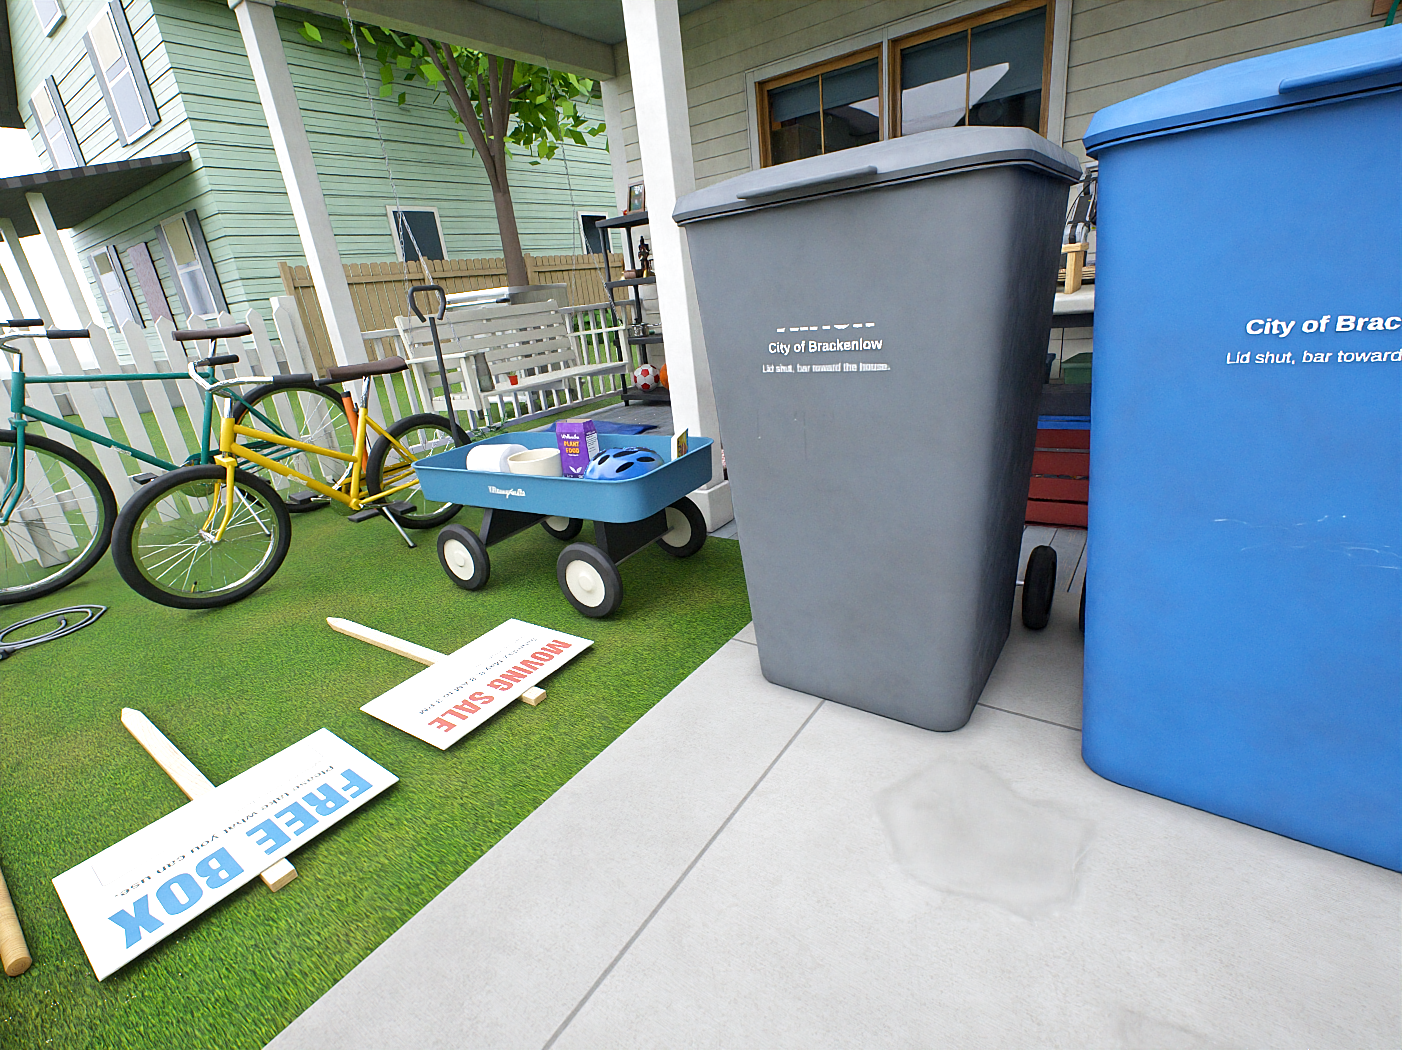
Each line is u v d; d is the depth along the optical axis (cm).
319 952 95.4
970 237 90.0
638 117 201.8
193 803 125.8
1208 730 96.8
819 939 89.1
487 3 391.8
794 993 82.8
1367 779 87.0
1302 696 87.9
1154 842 97.8
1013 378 108.2
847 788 114.5
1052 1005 78.3
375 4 343.5
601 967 88.7
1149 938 84.5
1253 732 93.2
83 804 132.7
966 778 113.8
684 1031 79.9
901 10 368.3
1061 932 86.5
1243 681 91.5
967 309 93.7
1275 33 289.8
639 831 110.4
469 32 387.9
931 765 117.6
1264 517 83.0
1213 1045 72.7
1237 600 88.2
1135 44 317.2
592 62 466.2
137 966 96.5
